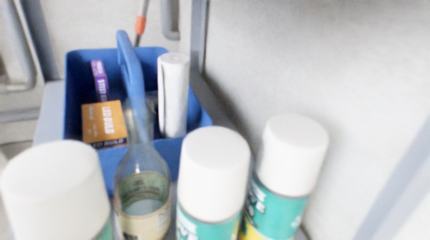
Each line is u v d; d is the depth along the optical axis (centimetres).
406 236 28.9
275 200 30.6
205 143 26.0
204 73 81.9
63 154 23.5
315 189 40.6
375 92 29.8
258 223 33.8
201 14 73.7
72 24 93.0
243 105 59.5
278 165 28.5
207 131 27.5
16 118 99.6
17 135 107.8
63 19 91.5
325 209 39.3
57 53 96.4
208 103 68.0
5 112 99.3
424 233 27.3
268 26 47.0
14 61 93.8
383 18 28.2
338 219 37.2
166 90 41.6
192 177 24.7
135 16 97.7
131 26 99.1
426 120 24.2
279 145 27.5
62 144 24.4
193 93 52.0
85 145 24.5
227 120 62.9
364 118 31.4
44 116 58.4
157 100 59.5
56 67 69.3
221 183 24.2
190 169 24.5
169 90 41.4
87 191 22.1
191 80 76.7
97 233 24.7
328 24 34.6
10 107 101.4
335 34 33.8
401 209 25.4
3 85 84.0
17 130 106.7
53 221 21.2
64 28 93.0
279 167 28.5
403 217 26.5
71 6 90.3
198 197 25.3
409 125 27.0
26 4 60.8
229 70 64.3
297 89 41.5
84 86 66.2
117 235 39.1
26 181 21.1
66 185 21.0
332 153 36.5
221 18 65.2
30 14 61.9
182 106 43.7
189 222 27.6
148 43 104.3
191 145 25.6
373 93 30.0
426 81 25.2
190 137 26.5
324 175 38.5
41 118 57.8
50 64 68.5
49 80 69.7
